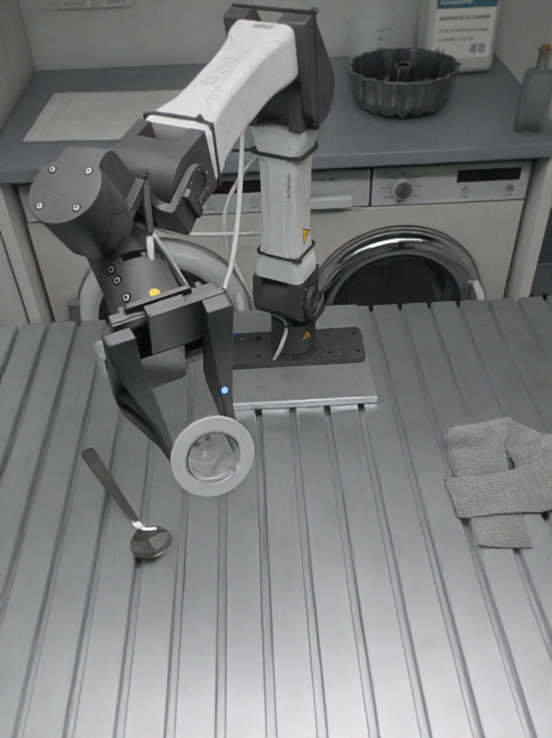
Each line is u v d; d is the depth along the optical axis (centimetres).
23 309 184.0
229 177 166.7
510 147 156.5
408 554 78.6
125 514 84.0
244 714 66.2
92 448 91.4
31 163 157.5
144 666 70.0
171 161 57.6
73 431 94.5
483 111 171.3
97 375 104.7
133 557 79.5
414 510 83.1
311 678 68.6
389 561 79.4
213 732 65.1
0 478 90.3
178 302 51.2
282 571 77.5
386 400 97.1
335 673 68.9
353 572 78.2
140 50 201.4
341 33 200.6
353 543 79.9
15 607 75.3
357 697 67.1
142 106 179.3
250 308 192.4
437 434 93.7
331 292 183.8
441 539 80.0
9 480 88.5
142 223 58.6
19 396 100.0
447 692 67.2
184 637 72.1
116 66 203.9
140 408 54.9
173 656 71.9
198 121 60.3
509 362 102.2
